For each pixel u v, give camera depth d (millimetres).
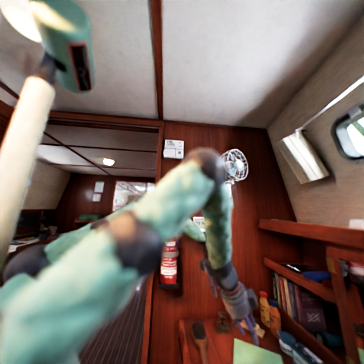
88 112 931
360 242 413
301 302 628
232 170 781
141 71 639
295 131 699
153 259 192
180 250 800
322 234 514
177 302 739
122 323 1682
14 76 688
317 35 487
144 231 194
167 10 440
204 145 971
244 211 887
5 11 417
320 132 635
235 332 655
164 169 904
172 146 909
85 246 183
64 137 1286
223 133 1008
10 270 363
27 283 357
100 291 156
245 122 973
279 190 943
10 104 884
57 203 2497
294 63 580
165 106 851
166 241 211
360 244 412
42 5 298
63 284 152
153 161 1846
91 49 383
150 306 696
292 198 893
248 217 881
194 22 465
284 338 580
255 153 993
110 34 506
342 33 479
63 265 172
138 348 1389
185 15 450
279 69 607
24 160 297
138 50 554
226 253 399
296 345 523
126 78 676
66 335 139
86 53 368
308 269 726
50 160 1967
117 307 173
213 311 745
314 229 542
